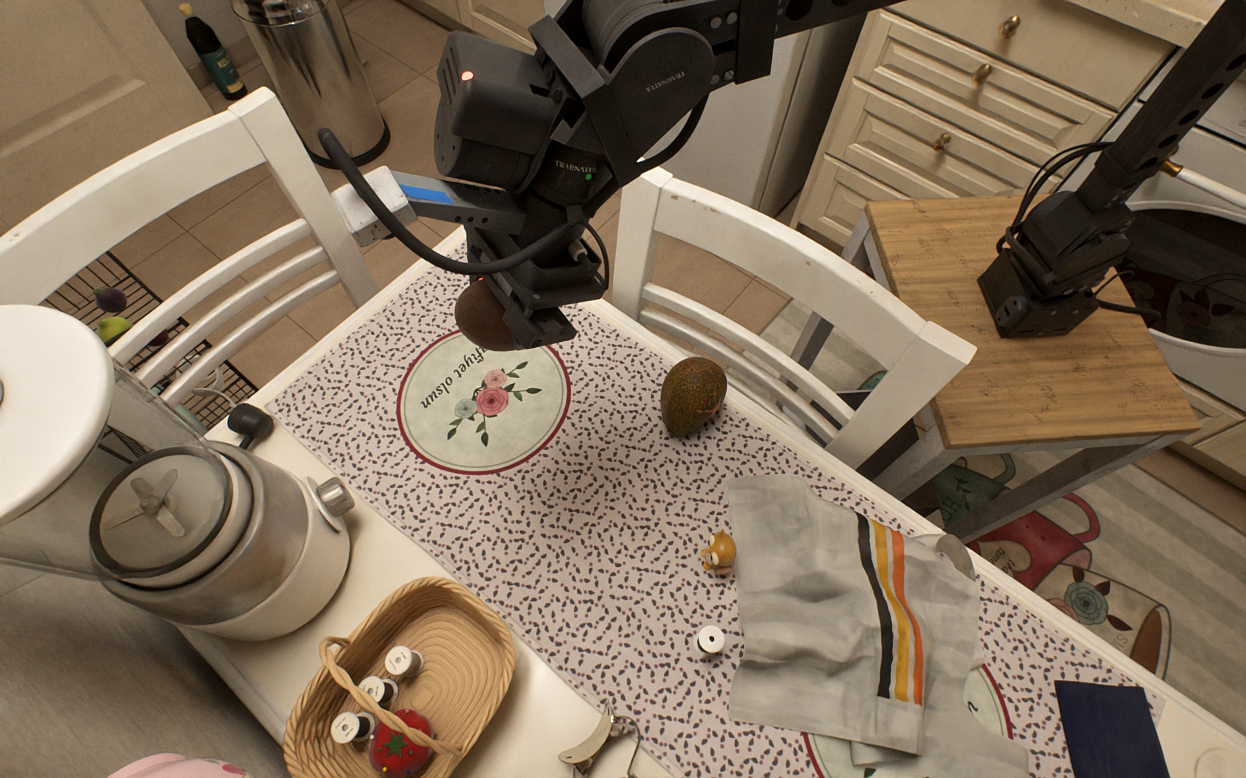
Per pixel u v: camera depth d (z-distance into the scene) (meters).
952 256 0.887
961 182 1.396
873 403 0.740
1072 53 1.100
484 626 0.658
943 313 0.841
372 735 0.583
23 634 0.484
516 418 0.781
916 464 0.836
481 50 0.346
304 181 0.880
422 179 0.380
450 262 0.360
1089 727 0.630
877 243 0.909
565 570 0.697
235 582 0.526
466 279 0.879
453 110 0.340
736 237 0.740
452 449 0.760
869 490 0.754
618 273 0.880
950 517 1.501
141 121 1.930
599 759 0.614
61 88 1.734
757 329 1.743
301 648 0.655
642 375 0.813
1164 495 1.538
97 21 1.711
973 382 0.793
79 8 1.669
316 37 1.647
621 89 0.332
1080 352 0.817
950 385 0.790
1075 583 1.435
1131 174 0.605
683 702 0.638
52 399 0.354
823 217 1.726
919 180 1.461
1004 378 0.796
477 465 0.752
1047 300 0.773
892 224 0.912
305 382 0.798
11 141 1.724
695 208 0.742
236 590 0.533
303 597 0.616
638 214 0.785
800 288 0.731
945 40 1.219
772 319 1.755
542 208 0.412
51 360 0.366
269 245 0.906
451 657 0.649
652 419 0.785
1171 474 1.568
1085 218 0.659
